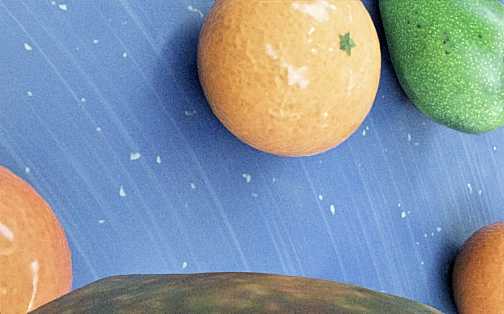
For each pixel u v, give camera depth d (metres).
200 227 0.225
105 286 0.054
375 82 0.215
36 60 0.194
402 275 0.293
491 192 0.350
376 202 0.287
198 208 0.225
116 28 0.212
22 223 0.139
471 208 0.335
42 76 0.194
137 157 0.212
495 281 0.280
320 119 0.201
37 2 0.196
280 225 0.249
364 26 0.210
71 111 0.199
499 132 0.362
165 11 0.226
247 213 0.239
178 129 0.224
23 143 0.188
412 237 0.301
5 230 0.135
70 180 0.196
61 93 0.198
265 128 0.203
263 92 0.195
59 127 0.196
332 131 0.208
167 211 0.217
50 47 0.197
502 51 0.261
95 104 0.204
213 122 0.234
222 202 0.232
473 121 0.273
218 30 0.200
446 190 0.323
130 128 0.212
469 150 0.340
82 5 0.205
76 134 0.199
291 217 0.253
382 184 0.291
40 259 0.140
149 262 0.211
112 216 0.204
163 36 0.224
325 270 0.262
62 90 0.198
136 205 0.210
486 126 0.275
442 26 0.265
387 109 0.300
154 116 0.218
